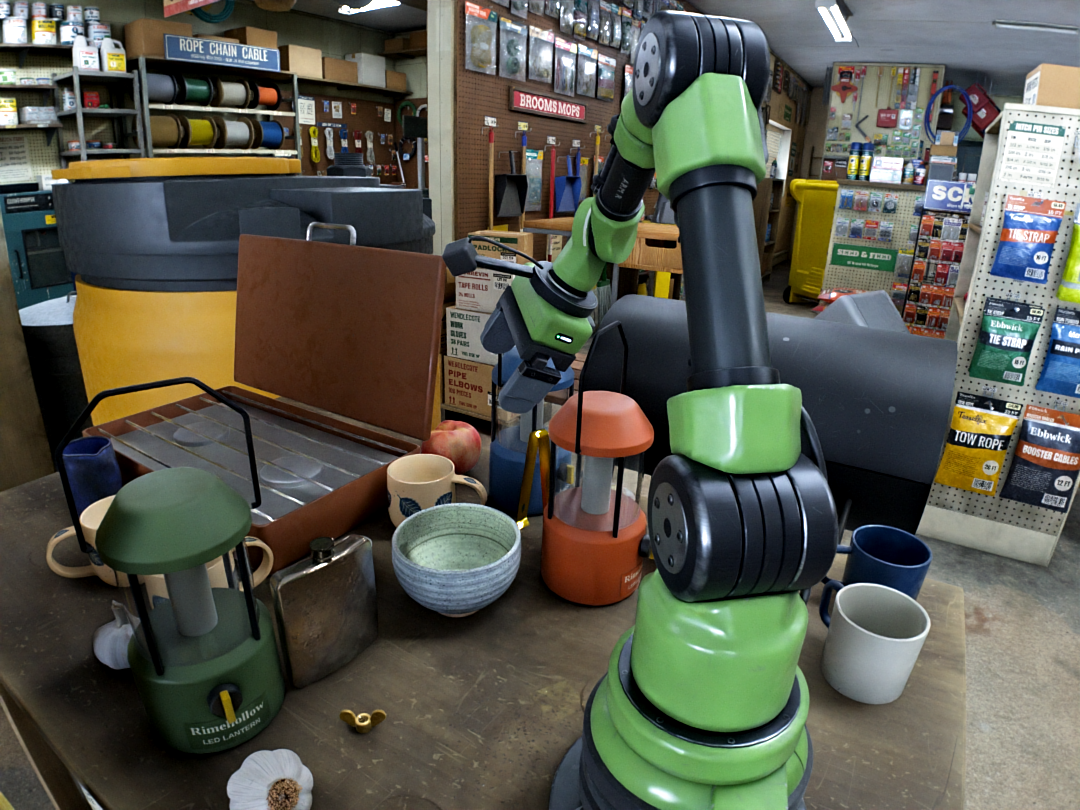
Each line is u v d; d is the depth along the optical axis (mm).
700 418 302
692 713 316
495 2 3124
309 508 727
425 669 579
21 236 3764
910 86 6991
